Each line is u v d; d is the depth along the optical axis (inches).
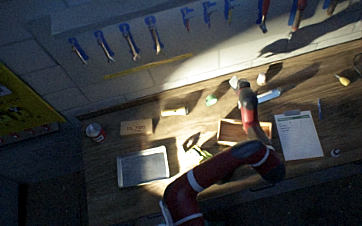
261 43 69.16
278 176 48.76
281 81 77.22
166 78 72.87
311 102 73.67
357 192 96.26
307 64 78.35
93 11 38.04
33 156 93.55
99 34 54.90
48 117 74.43
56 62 59.62
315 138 69.55
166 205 53.09
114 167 73.15
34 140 84.81
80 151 97.91
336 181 98.51
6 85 60.73
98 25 37.92
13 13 47.73
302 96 74.67
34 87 64.64
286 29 65.97
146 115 78.13
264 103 75.21
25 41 53.26
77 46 56.37
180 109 75.56
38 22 49.74
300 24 65.55
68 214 105.47
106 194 70.54
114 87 71.20
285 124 71.96
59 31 37.42
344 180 98.32
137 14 37.78
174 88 76.85
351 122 70.23
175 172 70.63
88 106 75.81
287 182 92.83
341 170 92.26
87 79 65.64
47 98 69.15
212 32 61.43
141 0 37.76
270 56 74.52
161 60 65.64
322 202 96.35
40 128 76.48
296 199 97.76
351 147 67.77
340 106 72.26
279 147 69.93
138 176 71.23
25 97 65.49
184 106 77.80
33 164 98.53
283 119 72.56
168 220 45.08
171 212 51.78
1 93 61.13
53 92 67.79
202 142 72.94
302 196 97.91
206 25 59.26
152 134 75.59
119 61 62.82
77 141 91.35
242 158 47.31
